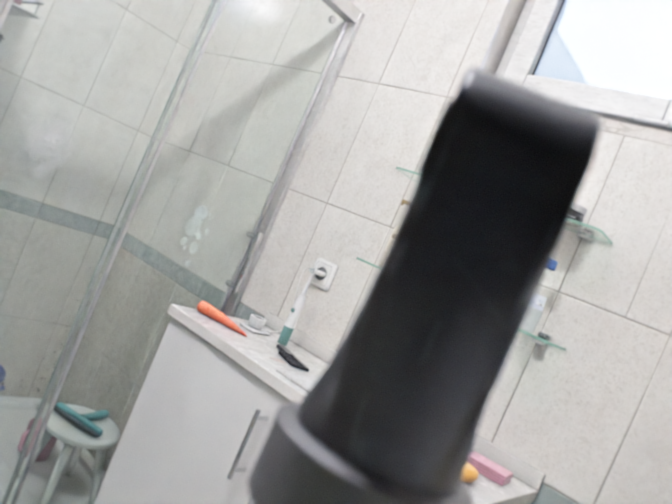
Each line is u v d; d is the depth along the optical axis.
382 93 1.836
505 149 0.084
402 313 0.084
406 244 0.085
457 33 1.725
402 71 1.811
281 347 1.599
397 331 0.084
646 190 1.317
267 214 1.973
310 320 1.789
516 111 0.085
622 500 1.199
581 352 1.319
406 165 1.720
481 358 0.083
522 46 1.662
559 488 1.277
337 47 1.964
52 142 1.386
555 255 1.406
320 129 1.953
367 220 1.754
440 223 0.084
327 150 1.913
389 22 1.890
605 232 1.350
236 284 1.914
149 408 1.579
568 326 1.350
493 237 0.083
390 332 0.084
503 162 0.084
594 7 1.593
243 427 1.373
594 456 1.252
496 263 0.083
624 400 1.244
